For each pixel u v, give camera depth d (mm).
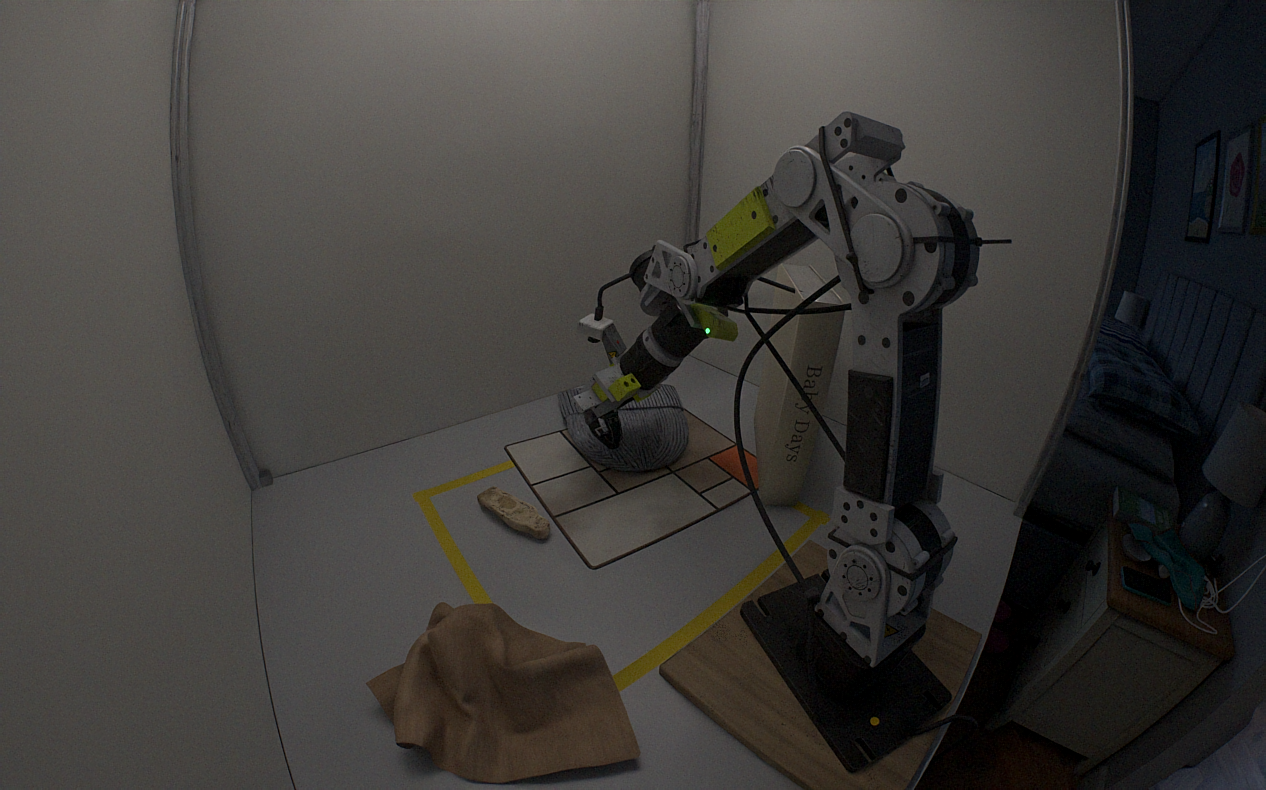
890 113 584
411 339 638
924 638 334
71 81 95
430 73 525
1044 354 477
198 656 160
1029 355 496
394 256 584
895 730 241
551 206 731
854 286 273
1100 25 285
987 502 540
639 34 720
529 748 255
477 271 680
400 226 576
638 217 860
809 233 361
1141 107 1517
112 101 157
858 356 277
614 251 847
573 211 762
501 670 281
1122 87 287
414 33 486
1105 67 304
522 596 423
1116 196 339
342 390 580
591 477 627
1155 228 1557
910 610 245
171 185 322
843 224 261
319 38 404
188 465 283
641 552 498
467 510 541
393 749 232
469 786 218
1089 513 822
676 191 903
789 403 522
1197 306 804
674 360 542
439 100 550
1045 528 946
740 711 290
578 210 768
